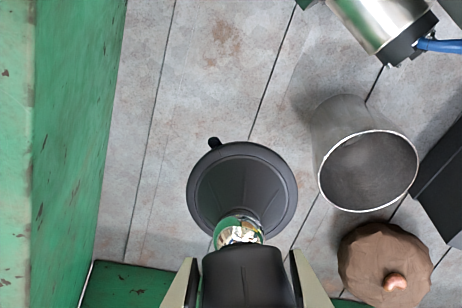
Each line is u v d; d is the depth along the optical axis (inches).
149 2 16.66
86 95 12.24
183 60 17.94
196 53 17.90
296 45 17.72
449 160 19.65
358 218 23.62
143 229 23.42
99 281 23.44
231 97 19.13
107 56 14.47
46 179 9.66
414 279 21.58
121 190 21.97
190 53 17.90
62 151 10.69
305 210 23.16
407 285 21.66
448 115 20.02
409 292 22.12
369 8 13.21
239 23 17.24
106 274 23.95
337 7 13.96
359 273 21.92
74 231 15.61
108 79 15.85
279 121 19.92
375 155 19.17
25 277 10.03
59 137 10.04
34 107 7.62
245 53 17.97
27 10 6.55
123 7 15.69
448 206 18.87
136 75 18.38
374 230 21.83
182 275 6.87
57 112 9.34
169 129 19.84
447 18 17.39
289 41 17.62
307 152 20.97
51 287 13.35
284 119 19.86
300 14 17.00
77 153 12.81
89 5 10.18
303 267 6.72
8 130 7.75
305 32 17.42
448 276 26.71
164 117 19.47
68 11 8.47
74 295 19.95
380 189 18.08
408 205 23.03
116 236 23.82
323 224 23.80
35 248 10.05
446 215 18.80
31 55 6.99
